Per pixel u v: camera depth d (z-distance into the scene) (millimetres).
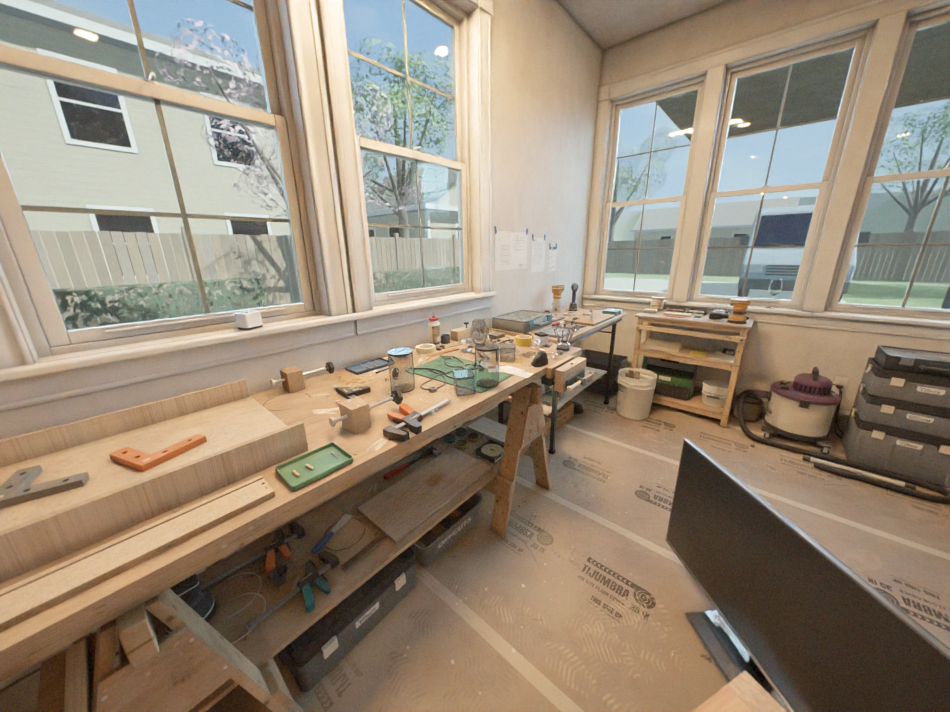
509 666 1182
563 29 2560
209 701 862
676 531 1519
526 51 2288
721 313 2621
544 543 1673
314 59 1332
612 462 2296
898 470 2115
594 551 1625
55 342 1029
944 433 1962
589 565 1553
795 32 2286
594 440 2562
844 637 859
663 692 1106
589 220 3455
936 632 1263
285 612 1073
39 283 987
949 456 1969
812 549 931
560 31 2536
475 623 1320
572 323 2517
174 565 631
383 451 962
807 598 949
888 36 2049
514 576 1507
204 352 1231
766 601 1078
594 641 1253
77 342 1062
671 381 3004
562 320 2678
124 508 696
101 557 620
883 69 2087
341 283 1576
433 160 1968
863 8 2085
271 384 1350
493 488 1734
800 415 2382
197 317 1276
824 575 902
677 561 1565
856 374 2463
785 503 1906
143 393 1138
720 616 1317
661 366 3216
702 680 1135
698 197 2830
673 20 2671
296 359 1498
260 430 1052
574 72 2778
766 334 2747
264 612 1057
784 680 1025
